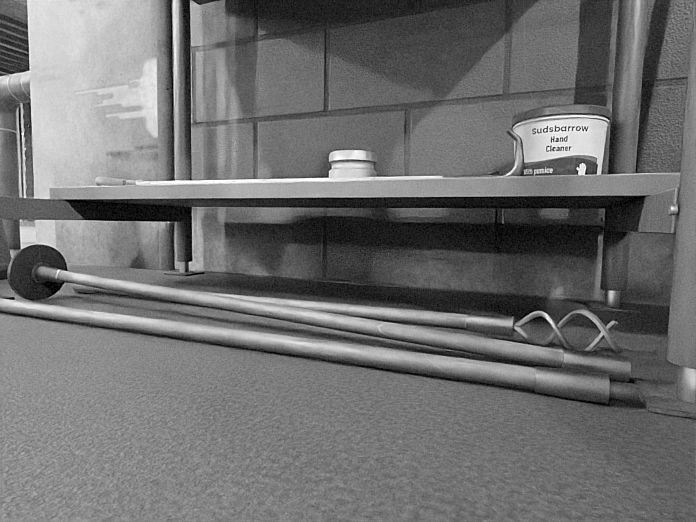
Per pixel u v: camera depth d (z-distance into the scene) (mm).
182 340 539
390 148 1019
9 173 1838
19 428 306
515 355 450
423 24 971
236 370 434
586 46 851
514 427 322
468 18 933
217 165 1218
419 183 590
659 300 831
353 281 1078
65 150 1415
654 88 813
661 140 814
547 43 877
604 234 800
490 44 919
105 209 958
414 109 991
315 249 1114
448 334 482
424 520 219
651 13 807
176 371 427
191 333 522
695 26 348
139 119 1280
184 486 243
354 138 1053
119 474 253
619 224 649
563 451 289
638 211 523
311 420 327
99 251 1383
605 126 711
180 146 1159
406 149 1004
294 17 1095
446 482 251
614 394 360
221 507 225
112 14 1295
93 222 1385
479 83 933
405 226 1017
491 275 949
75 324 610
